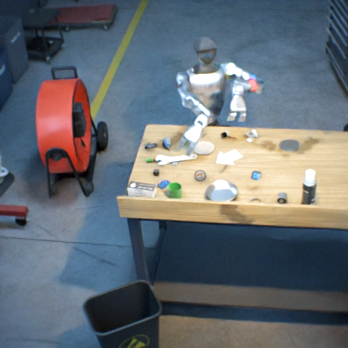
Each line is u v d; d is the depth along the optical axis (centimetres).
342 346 319.0
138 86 537.2
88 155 438.9
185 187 297.5
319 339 323.9
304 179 272.7
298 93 512.7
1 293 363.2
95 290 361.5
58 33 632.0
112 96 527.3
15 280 370.9
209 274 343.8
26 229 405.8
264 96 512.1
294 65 549.1
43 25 555.9
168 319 341.9
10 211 398.8
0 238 400.4
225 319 339.3
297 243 357.4
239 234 366.5
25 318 347.6
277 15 631.5
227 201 276.0
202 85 328.7
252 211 275.6
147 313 328.4
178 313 344.7
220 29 613.1
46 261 382.1
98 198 425.7
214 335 331.3
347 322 331.0
